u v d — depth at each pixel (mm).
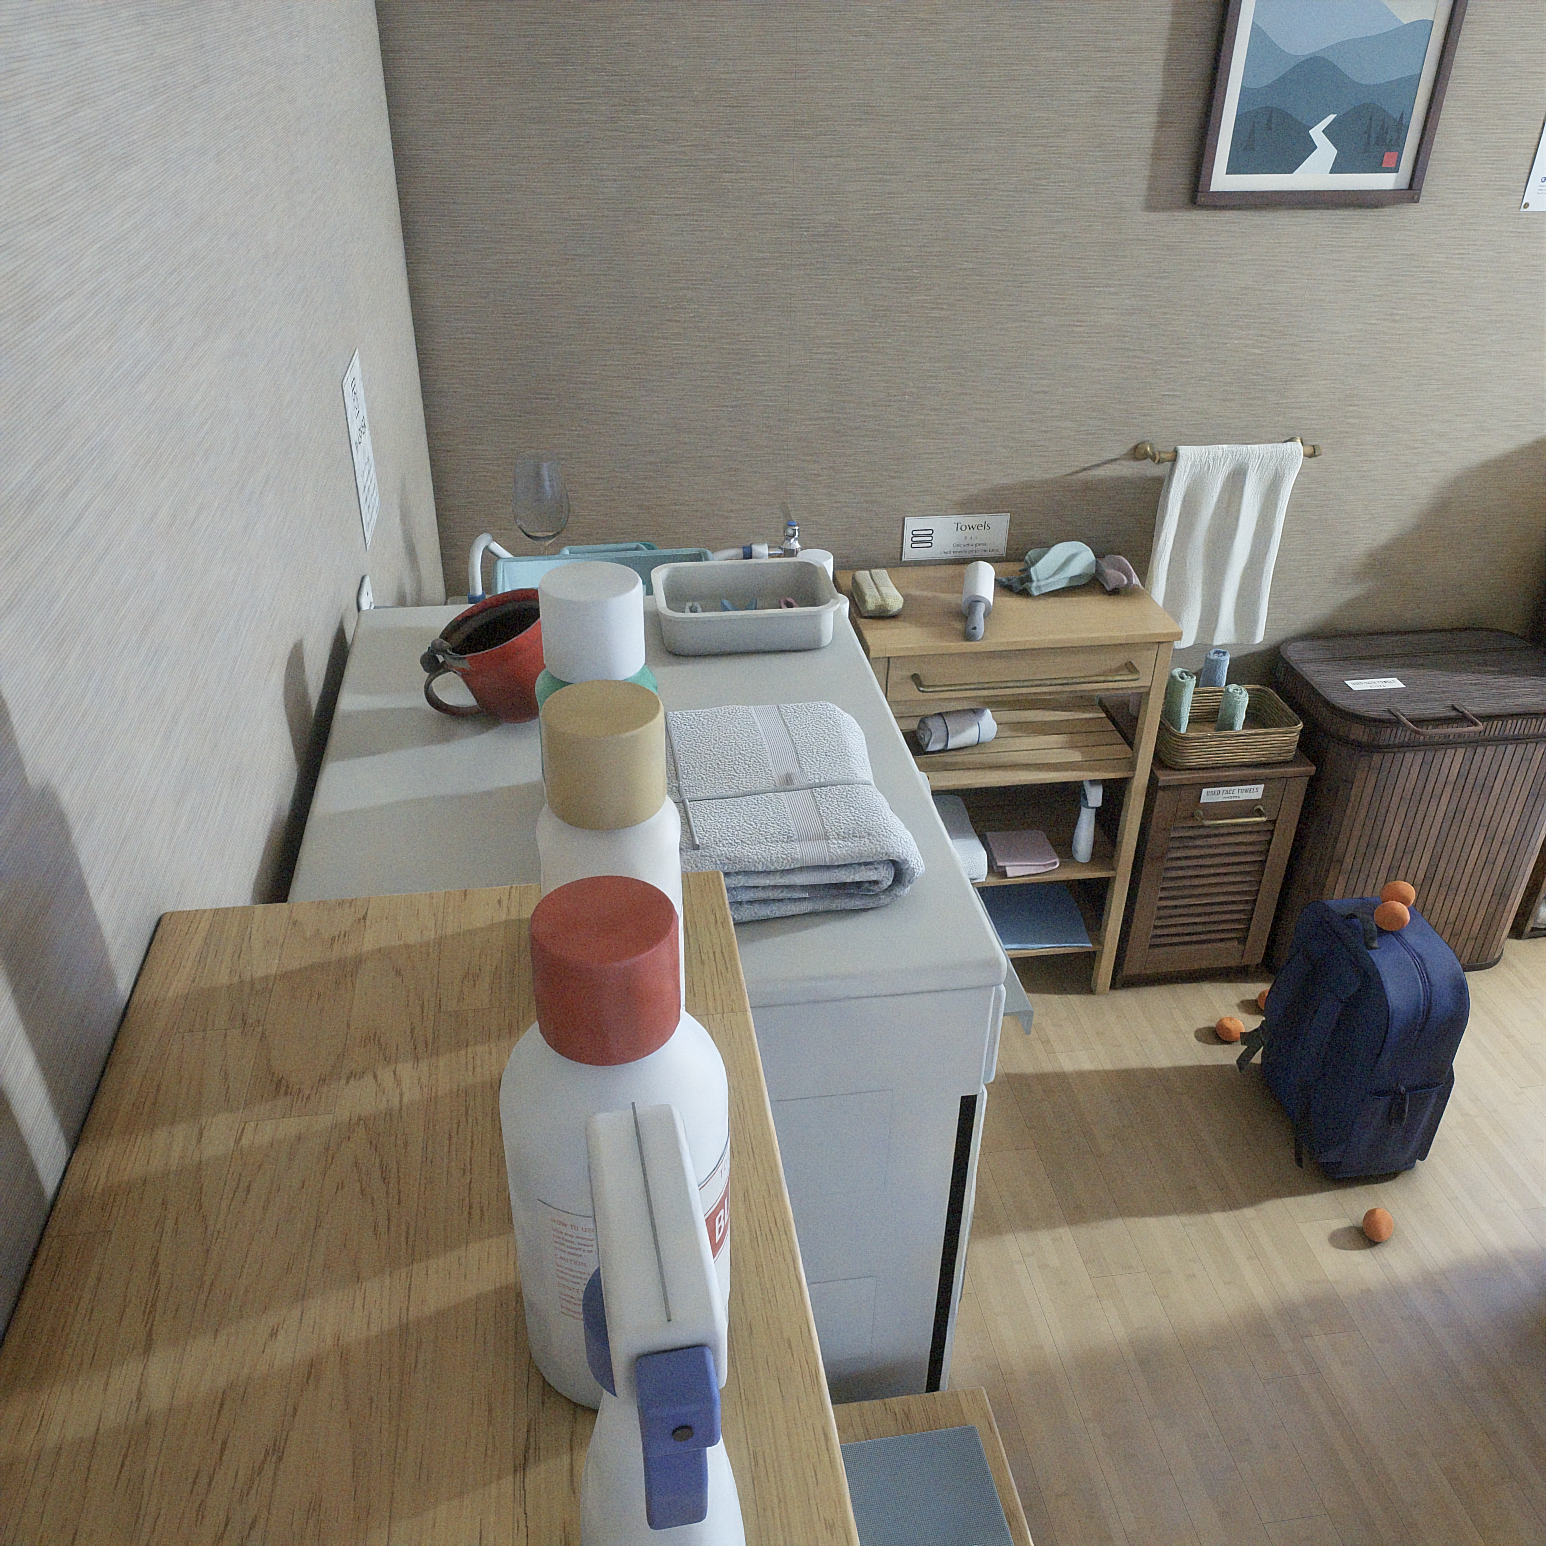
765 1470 467
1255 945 2765
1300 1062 2324
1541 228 2413
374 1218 555
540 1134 420
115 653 684
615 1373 285
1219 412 2505
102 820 650
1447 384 2543
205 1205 560
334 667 1295
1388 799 2582
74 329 656
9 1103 528
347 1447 472
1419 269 2420
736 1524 375
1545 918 2921
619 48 2057
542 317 2243
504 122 2086
